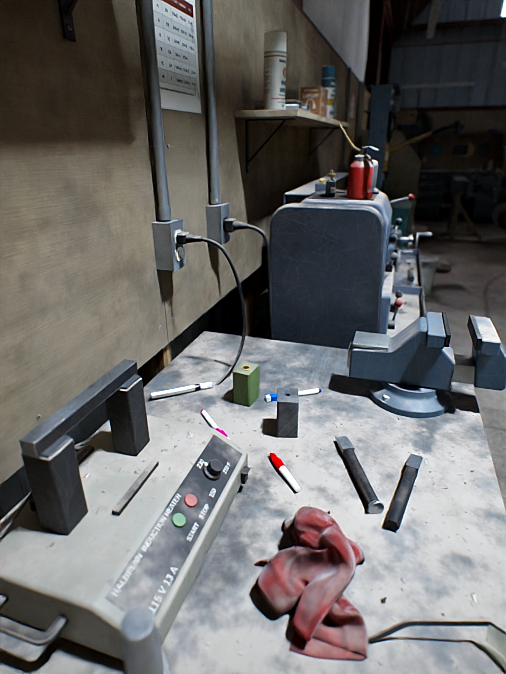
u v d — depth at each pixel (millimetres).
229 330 2110
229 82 1261
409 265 2458
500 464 2076
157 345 1042
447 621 473
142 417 649
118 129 807
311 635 472
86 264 767
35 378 685
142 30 840
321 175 2831
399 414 889
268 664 467
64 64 665
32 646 485
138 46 834
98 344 826
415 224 8082
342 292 1282
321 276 1283
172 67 957
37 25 610
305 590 501
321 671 460
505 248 6240
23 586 464
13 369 642
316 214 1218
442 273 5078
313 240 1249
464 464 754
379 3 5679
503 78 7854
